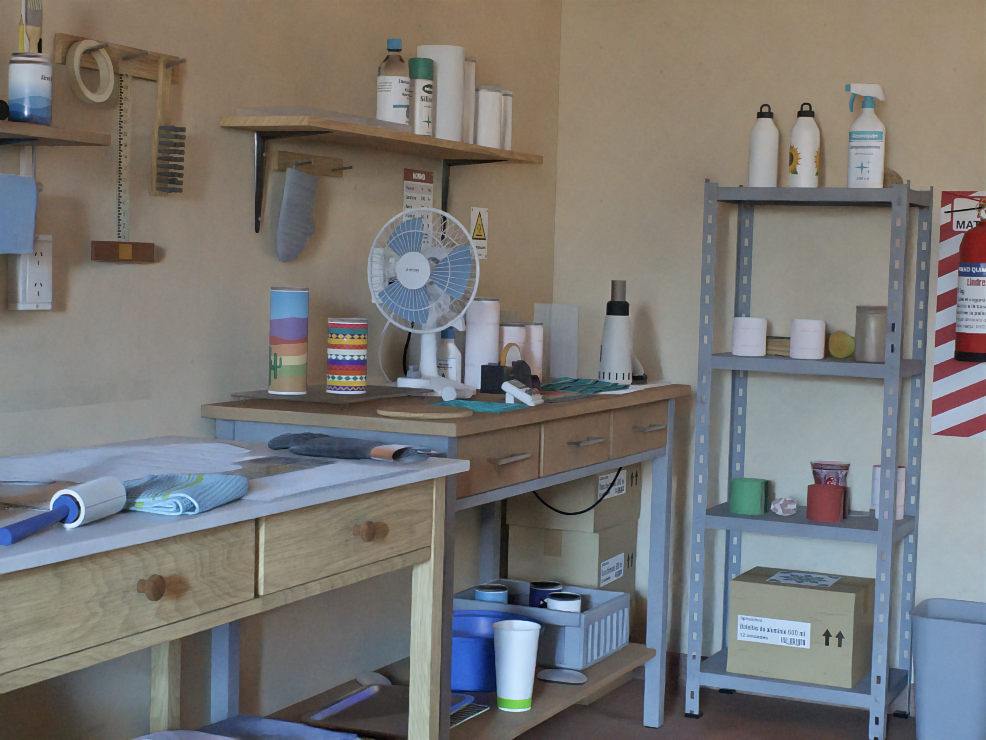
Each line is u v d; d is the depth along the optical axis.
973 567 4.307
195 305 3.222
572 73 4.712
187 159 3.174
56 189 2.844
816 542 4.477
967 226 4.271
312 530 2.494
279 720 2.982
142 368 3.084
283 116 3.194
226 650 3.280
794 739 4.135
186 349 3.204
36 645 1.952
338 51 3.647
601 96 4.679
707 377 4.246
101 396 2.982
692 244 4.586
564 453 3.555
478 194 4.306
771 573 4.396
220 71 3.254
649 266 4.641
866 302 4.392
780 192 4.147
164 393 3.148
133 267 3.044
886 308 4.127
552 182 4.727
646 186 4.635
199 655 3.295
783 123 4.464
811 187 4.114
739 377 4.540
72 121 2.872
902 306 4.037
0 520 2.105
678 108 4.586
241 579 2.330
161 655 3.100
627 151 4.653
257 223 3.388
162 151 3.045
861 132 4.135
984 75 4.240
